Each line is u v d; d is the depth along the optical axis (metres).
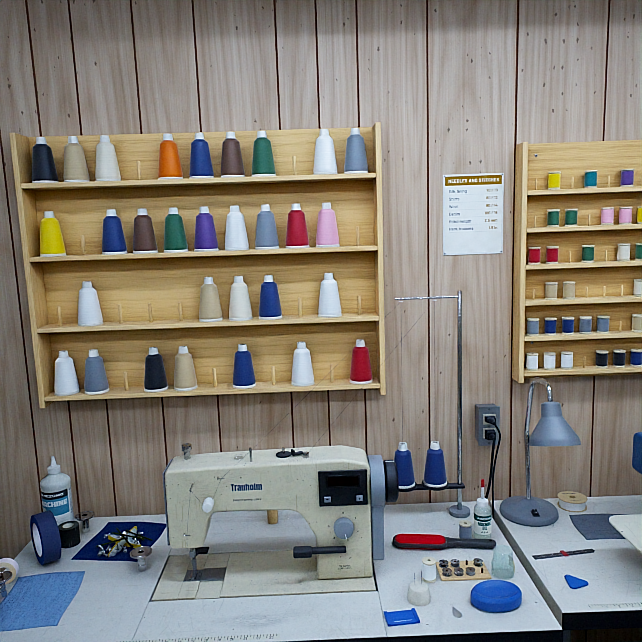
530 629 1.185
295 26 1.555
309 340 1.669
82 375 1.670
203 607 1.287
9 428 1.700
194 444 1.720
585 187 1.595
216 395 1.699
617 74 1.590
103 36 1.548
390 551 1.478
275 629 1.209
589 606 1.249
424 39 1.566
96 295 1.598
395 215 1.633
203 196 1.603
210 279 1.591
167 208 1.606
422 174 1.618
